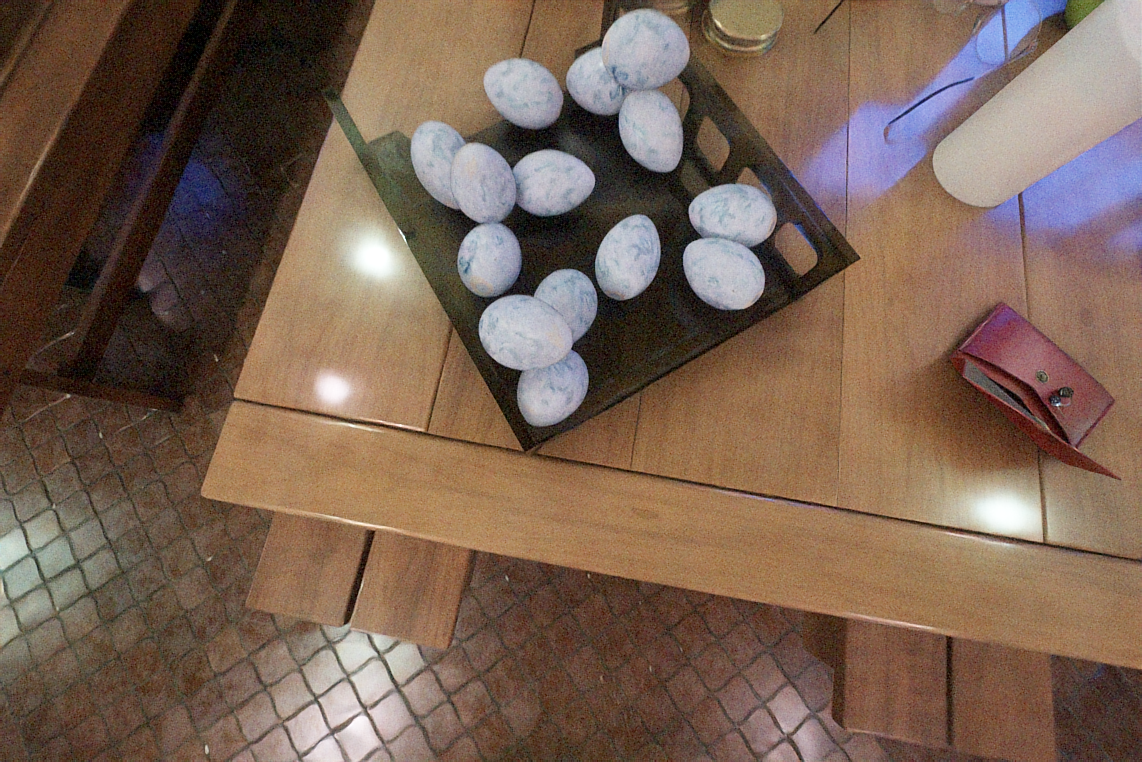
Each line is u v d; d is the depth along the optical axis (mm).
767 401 315
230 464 301
